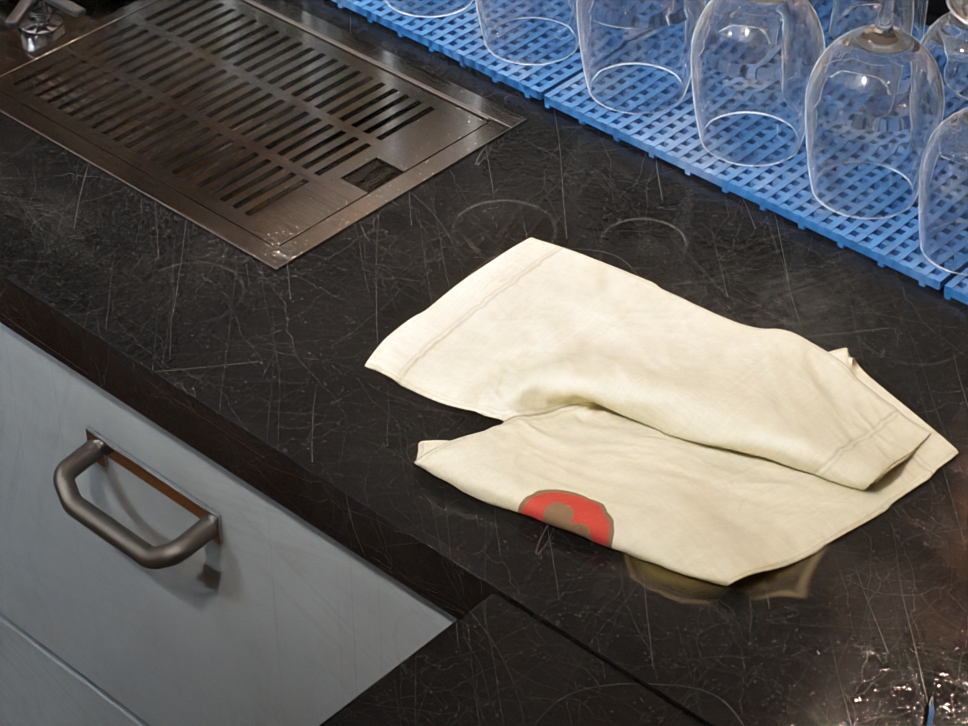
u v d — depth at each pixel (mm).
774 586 1142
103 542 1485
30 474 1512
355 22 1573
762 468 1208
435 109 1488
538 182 1421
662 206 1401
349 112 1485
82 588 1538
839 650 1108
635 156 1444
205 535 1362
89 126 1471
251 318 1313
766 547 1156
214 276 1344
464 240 1373
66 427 1445
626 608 1130
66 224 1385
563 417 1235
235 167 1481
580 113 1469
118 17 1579
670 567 1143
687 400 1209
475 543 1167
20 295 1340
